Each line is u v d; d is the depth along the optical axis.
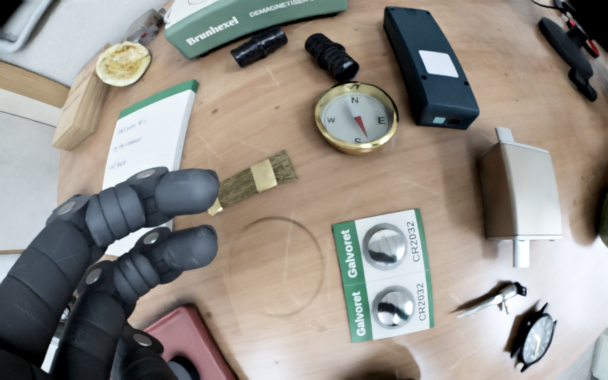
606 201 0.051
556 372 0.080
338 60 0.097
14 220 0.488
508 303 0.093
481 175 0.096
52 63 0.123
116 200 0.063
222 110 0.134
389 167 0.113
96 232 0.059
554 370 0.081
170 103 0.137
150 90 0.153
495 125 0.092
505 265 0.098
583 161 0.066
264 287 0.132
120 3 0.114
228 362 0.141
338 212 0.120
